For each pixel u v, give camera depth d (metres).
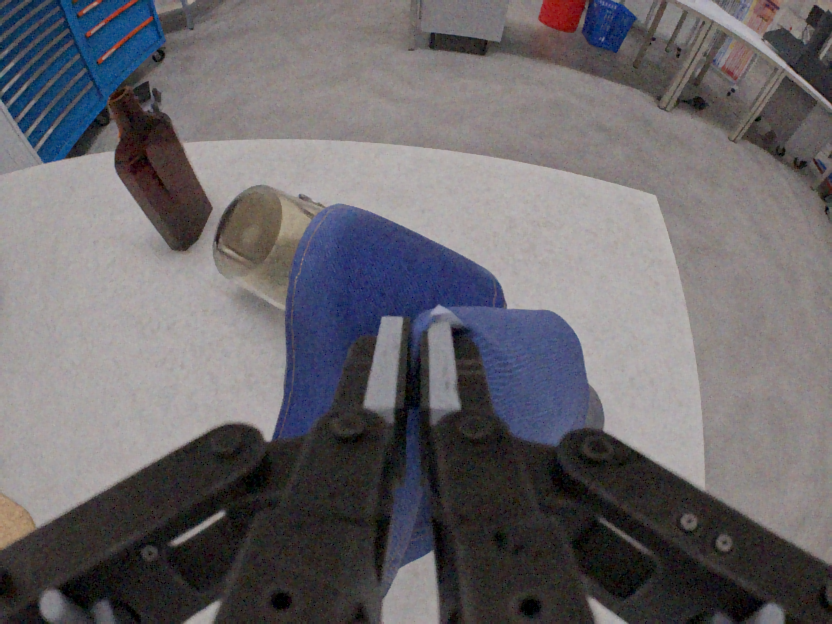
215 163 0.338
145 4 1.302
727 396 1.028
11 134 0.689
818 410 1.018
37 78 0.788
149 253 0.287
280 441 0.058
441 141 1.397
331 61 1.652
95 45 1.103
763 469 0.911
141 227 0.299
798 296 1.280
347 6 2.056
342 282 0.204
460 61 1.718
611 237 0.331
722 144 1.748
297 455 0.056
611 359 0.278
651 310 0.301
